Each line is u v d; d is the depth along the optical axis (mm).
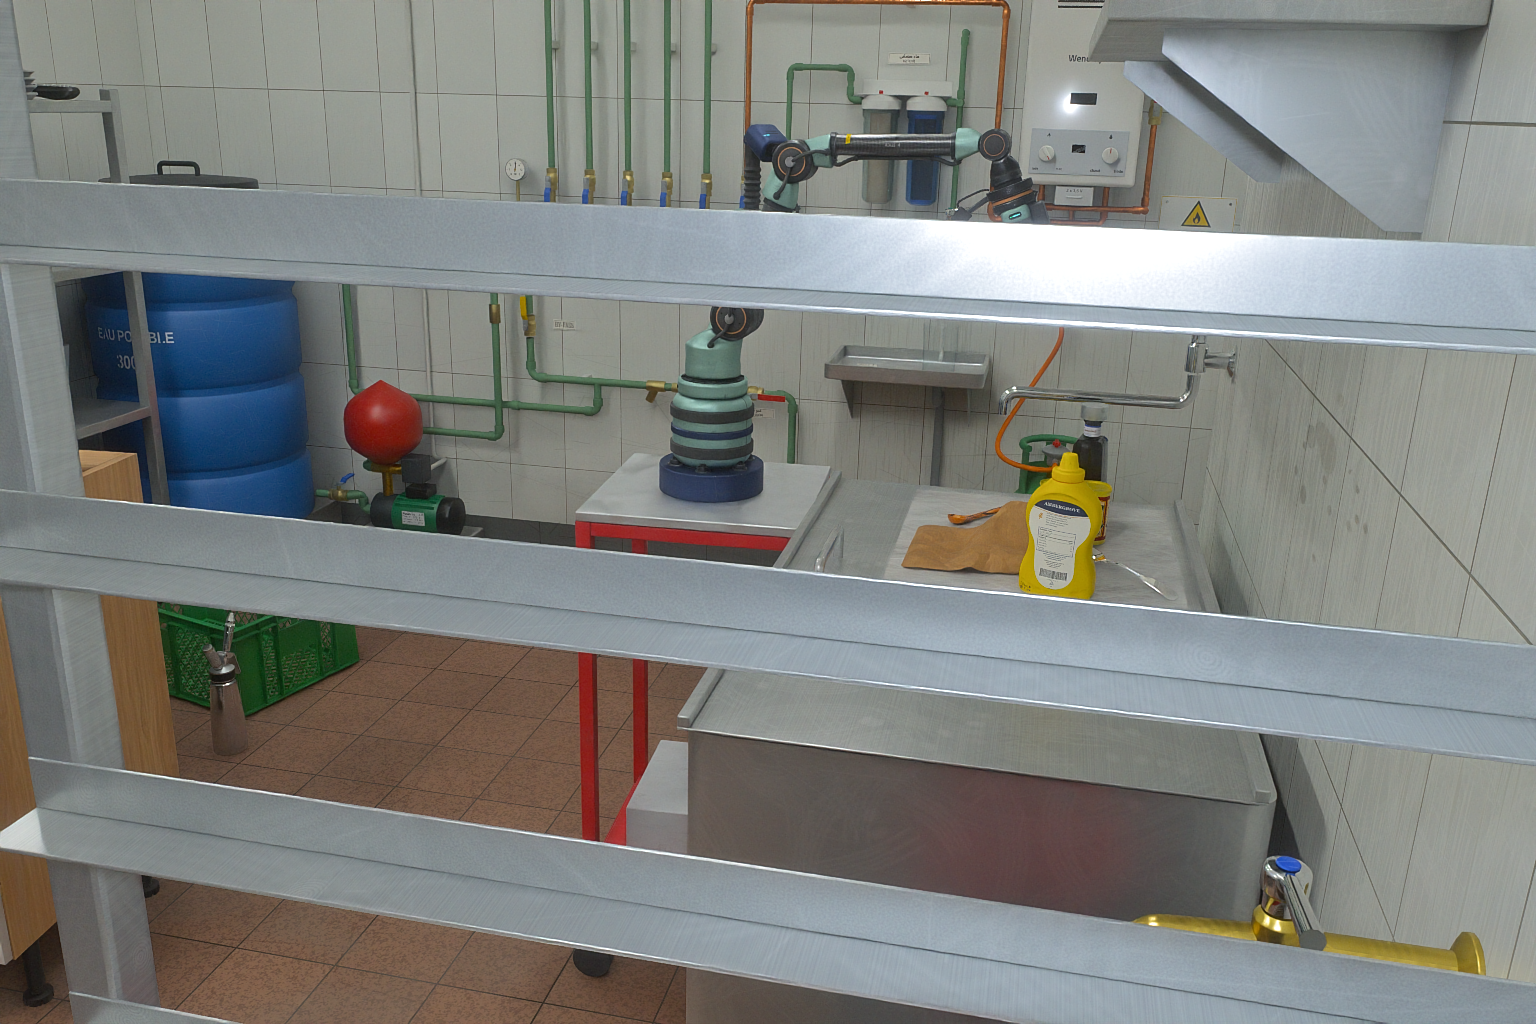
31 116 3801
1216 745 1288
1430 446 1007
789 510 2050
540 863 458
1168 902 1238
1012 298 362
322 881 462
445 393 4348
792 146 1928
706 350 2043
